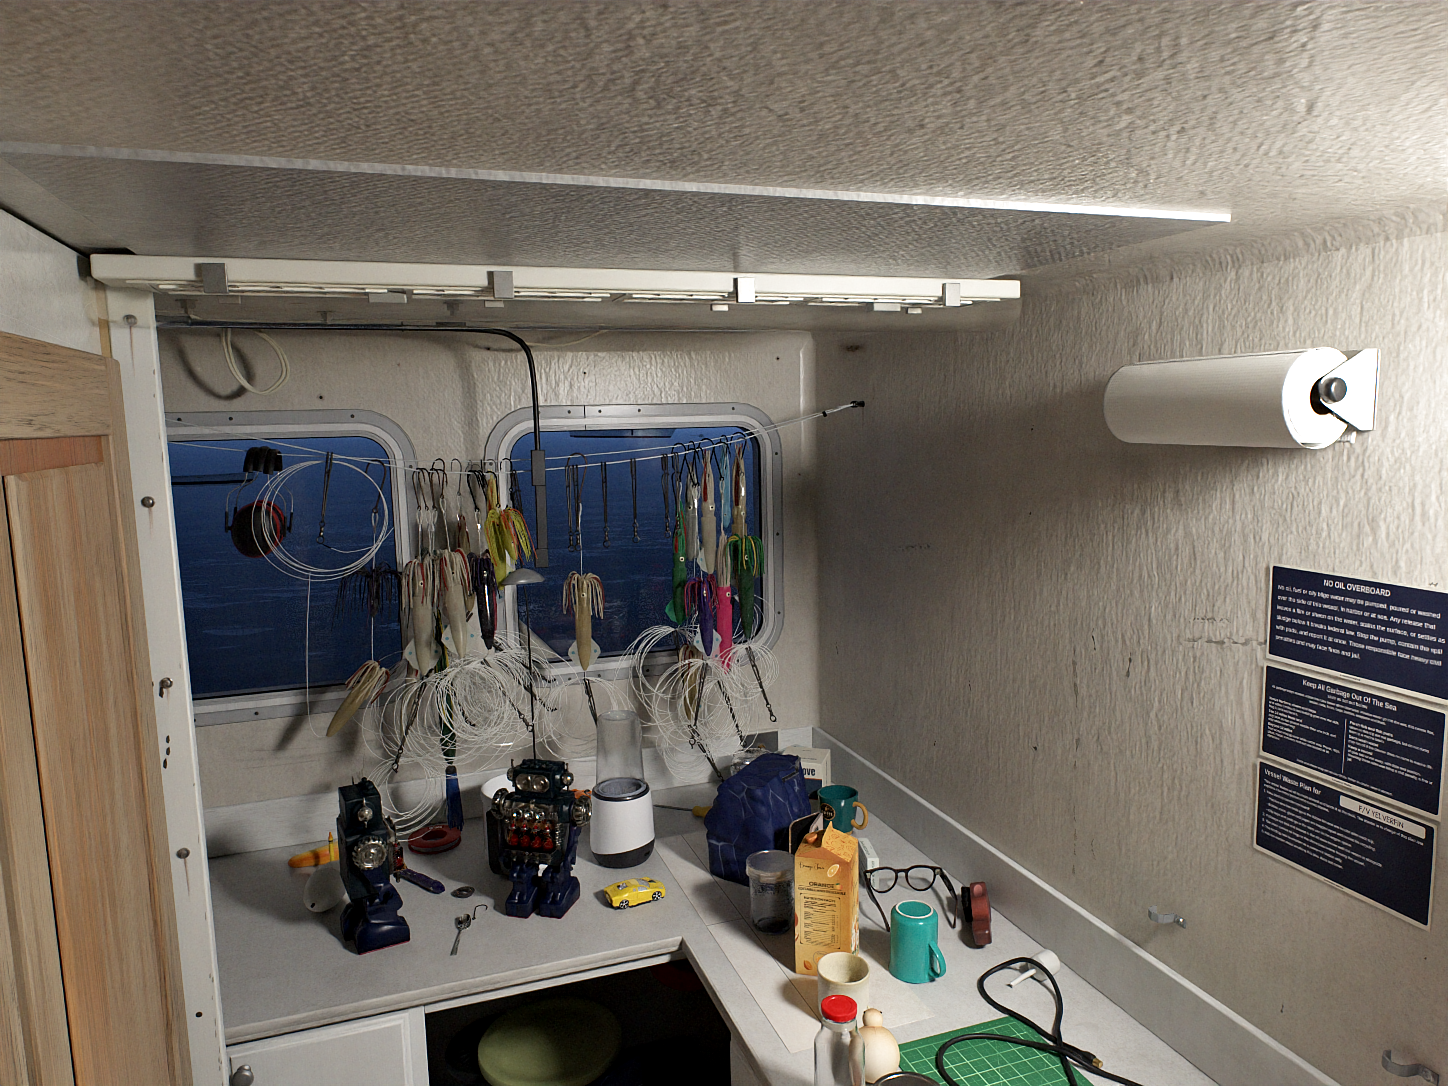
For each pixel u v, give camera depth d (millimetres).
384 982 1586
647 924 1749
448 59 529
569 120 642
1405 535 1032
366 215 888
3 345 767
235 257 1094
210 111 607
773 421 2379
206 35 489
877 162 767
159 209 845
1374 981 1099
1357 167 819
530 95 591
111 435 1069
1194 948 1347
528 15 473
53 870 815
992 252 1177
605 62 538
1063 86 596
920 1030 1433
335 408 2048
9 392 773
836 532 2323
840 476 2284
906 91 598
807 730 2493
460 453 2143
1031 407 1605
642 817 1960
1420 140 738
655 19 482
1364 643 1082
